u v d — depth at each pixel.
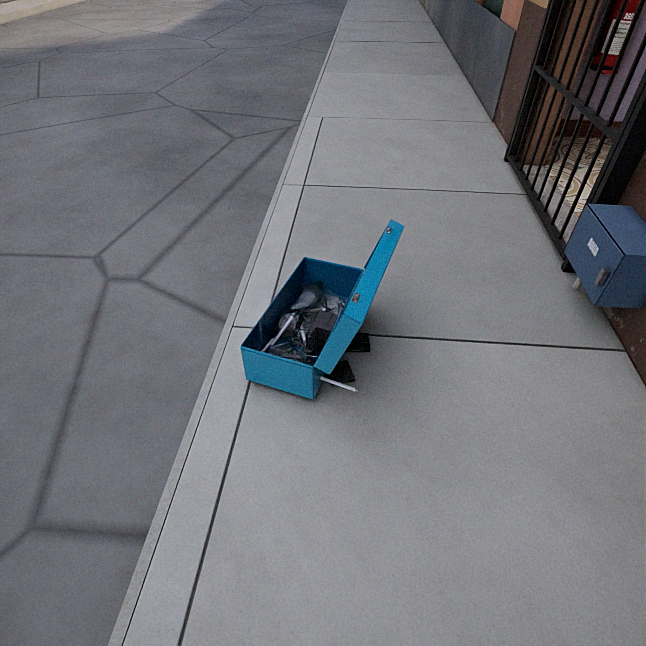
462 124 2.897
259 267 1.712
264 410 1.215
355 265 1.717
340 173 2.338
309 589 0.886
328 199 2.122
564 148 2.592
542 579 0.892
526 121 2.278
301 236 1.876
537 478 1.058
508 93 2.657
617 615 0.840
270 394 1.255
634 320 1.337
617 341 1.399
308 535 0.966
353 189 2.198
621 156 1.341
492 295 1.575
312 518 0.993
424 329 1.448
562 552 0.931
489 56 3.073
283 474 1.074
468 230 1.904
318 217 1.994
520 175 2.184
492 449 1.118
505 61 2.707
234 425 1.179
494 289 1.601
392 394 1.252
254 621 0.844
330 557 0.931
